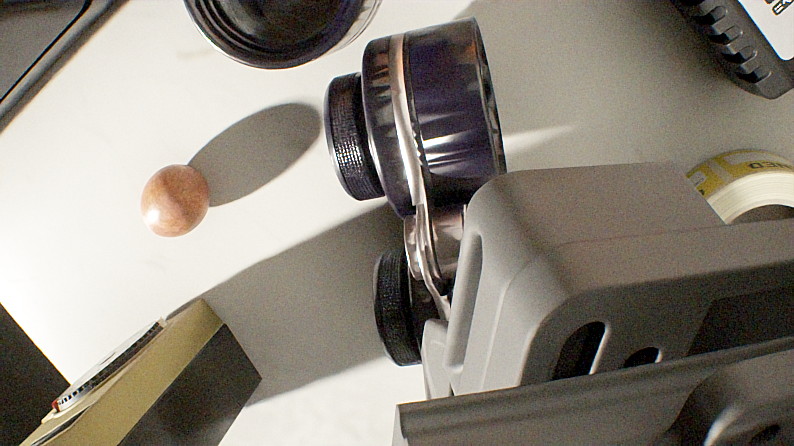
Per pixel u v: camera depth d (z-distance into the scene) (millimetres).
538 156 221
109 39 234
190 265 260
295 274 253
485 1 208
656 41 202
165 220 229
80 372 291
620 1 200
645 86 207
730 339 56
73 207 262
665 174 59
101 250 266
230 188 246
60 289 277
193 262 260
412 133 172
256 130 236
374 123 173
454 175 175
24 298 283
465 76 168
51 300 280
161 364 225
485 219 56
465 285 64
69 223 265
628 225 52
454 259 174
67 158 254
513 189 56
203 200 232
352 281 250
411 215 183
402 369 259
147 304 271
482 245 55
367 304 252
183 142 243
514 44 211
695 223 53
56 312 282
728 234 50
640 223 53
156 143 245
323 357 264
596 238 51
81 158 253
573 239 51
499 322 52
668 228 52
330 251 247
